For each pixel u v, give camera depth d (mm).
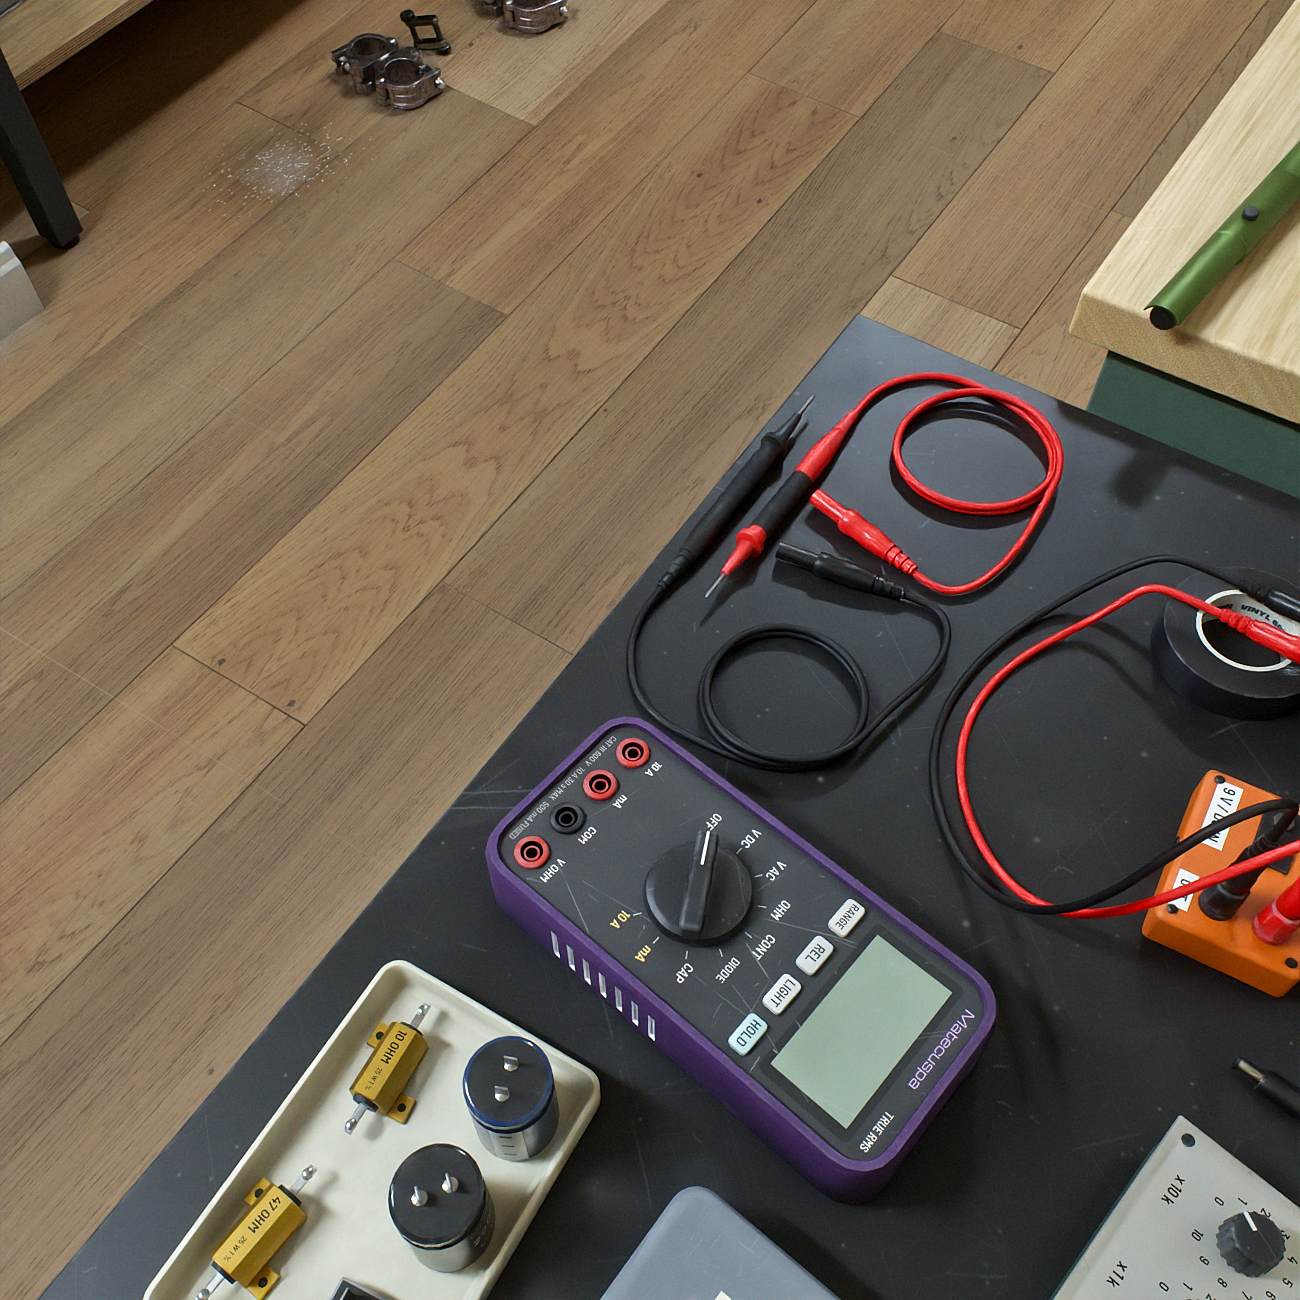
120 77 2135
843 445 701
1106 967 554
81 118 2084
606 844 539
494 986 549
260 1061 535
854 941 518
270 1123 507
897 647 635
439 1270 488
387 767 1509
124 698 1556
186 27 2201
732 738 598
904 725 613
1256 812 462
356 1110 512
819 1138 478
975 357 1838
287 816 1477
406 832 1467
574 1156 515
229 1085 530
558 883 530
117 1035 1355
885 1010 504
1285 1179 514
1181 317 670
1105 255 1938
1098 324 711
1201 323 688
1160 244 718
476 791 595
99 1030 1358
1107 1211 507
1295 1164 517
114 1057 1344
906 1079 491
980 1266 497
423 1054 528
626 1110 524
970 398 718
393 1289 489
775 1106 484
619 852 537
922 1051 496
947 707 614
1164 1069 534
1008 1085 530
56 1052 1348
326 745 1523
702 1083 521
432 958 556
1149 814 590
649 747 562
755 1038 496
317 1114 520
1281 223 725
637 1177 512
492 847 536
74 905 1426
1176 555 626
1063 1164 515
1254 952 533
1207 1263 467
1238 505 679
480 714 1544
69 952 1400
